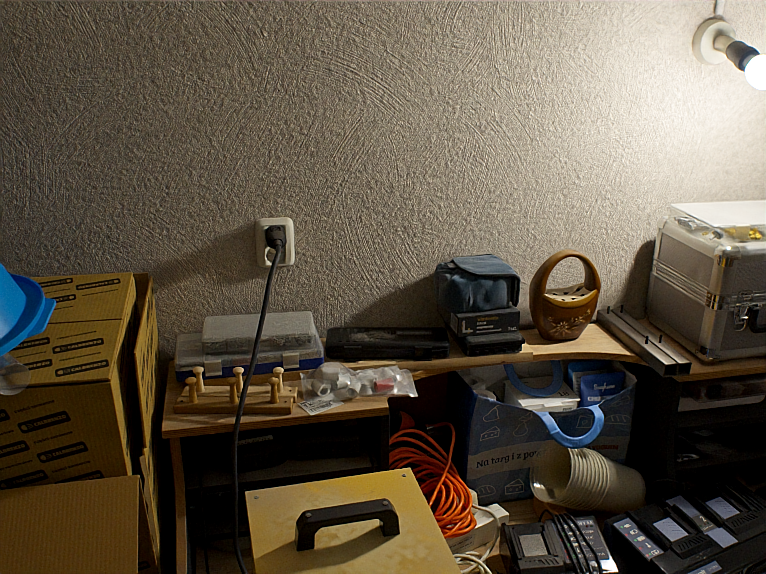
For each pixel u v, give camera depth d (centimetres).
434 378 162.3
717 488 148.8
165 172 135.3
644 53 147.3
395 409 163.1
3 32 120.9
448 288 143.9
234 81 132.0
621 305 165.0
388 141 142.5
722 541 135.2
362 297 153.6
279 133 137.3
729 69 152.8
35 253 135.5
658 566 129.3
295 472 135.9
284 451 136.7
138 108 130.1
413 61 137.8
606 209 158.7
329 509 96.2
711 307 143.2
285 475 135.0
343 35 133.3
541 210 155.3
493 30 138.9
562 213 156.7
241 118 134.7
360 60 135.6
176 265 142.3
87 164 131.7
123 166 133.2
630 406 156.8
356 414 131.1
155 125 131.8
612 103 149.8
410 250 152.1
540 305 153.3
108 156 132.0
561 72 145.0
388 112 140.4
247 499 105.0
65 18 122.2
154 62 127.9
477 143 146.6
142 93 129.3
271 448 135.5
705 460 159.4
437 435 160.5
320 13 131.0
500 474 157.6
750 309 144.0
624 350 154.3
